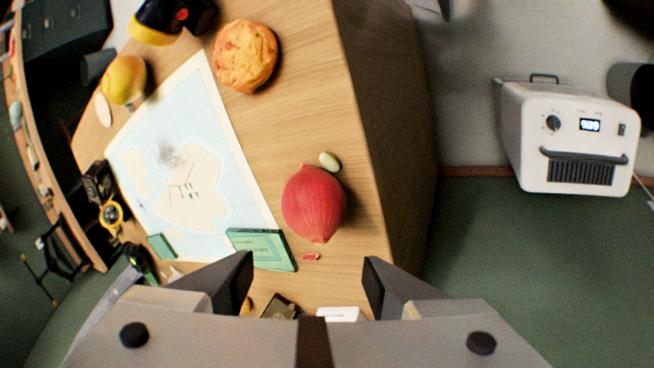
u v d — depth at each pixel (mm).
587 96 433
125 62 193
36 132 541
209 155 322
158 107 286
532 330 465
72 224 928
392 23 418
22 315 684
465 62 807
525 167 542
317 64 214
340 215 266
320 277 424
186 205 414
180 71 241
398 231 438
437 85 902
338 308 462
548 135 473
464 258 675
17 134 522
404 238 480
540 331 456
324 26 187
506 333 50
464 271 641
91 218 1422
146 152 357
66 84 872
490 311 70
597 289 476
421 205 652
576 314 453
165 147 334
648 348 312
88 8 509
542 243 642
